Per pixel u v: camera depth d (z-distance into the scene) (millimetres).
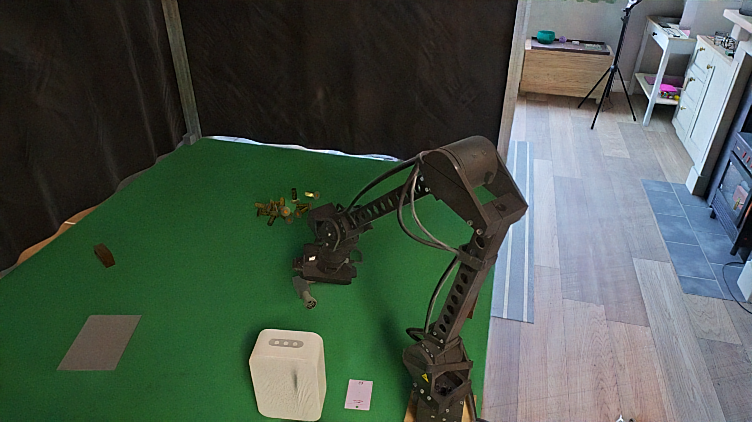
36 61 1381
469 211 659
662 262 2620
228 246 1475
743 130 2803
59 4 1408
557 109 4495
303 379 919
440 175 682
